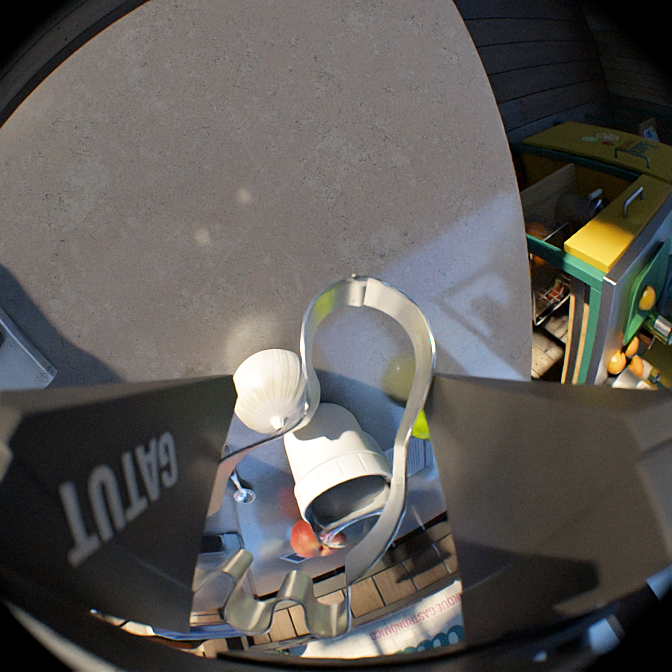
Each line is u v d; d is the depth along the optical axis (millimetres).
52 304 219
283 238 272
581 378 665
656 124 872
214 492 102
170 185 216
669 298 597
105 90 152
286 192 252
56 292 216
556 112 1100
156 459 56
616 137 749
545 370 1052
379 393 411
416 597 748
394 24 189
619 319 507
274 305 302
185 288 264
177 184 218
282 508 490
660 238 450
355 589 870
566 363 767
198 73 175
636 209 488
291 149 234
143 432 53
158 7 125
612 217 517
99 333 252
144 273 243
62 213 188
